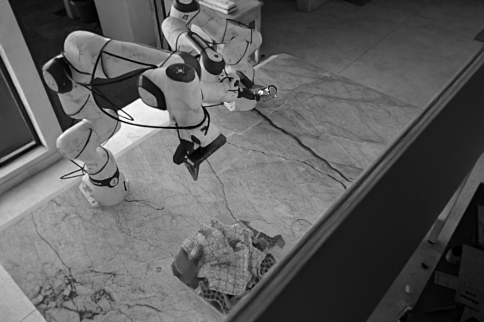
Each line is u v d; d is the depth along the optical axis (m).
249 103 2.182
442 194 1.372
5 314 2.298
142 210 1.717
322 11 4.992
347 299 0.854
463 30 4.577
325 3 5.154
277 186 1.800
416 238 1.382
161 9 3.312
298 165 1.891
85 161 1.560
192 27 3.332
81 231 1.646
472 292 1.535
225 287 1.349
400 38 4.473
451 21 4.738
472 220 1.784
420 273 2.431
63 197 1.778
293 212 1.694
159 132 2.079
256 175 1.850
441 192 1.318
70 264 1.538
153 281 1.480
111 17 4.122
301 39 4.500
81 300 1.433
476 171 3.019
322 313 0.714
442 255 1.661
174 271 1.505
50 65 1.215
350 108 2.192
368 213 0.629
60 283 1.482
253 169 1.878
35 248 1.592
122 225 1.663
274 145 1.992
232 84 1.801
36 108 2.869
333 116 2.146
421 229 1.371
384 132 2.046
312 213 1.689
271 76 2.430
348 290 0.812
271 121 2.126
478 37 4.441
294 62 2.537
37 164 3.065
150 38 4.218
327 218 0.540
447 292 1.546
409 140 0.642
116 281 1.483
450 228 2.659
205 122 1.064
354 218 0.574
